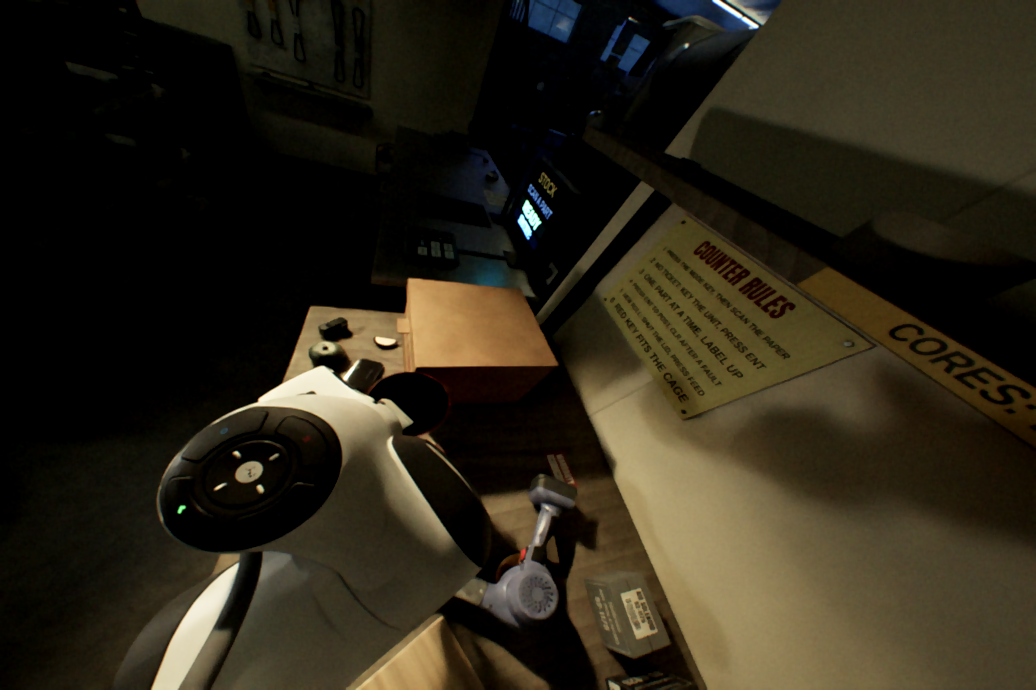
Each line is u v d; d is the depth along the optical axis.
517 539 0.562
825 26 0.438
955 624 0.296
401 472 0.174
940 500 0.311
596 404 0.804
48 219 1.204
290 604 0.141
